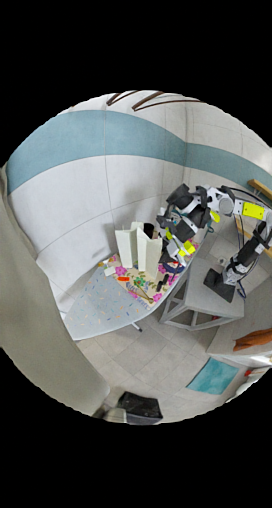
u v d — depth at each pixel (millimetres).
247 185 319
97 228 408
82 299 358
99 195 326
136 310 345
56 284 352
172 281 426
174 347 804
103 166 254
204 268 525
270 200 211
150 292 393
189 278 485
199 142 328
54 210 223
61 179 179
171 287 410
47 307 136
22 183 72
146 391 391
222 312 345
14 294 56
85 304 345
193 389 310
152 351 788
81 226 342
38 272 167
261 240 172
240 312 320
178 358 701
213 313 376
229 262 347
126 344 840
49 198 185
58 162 130
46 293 159
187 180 655
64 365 51
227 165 336
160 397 300
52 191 180
